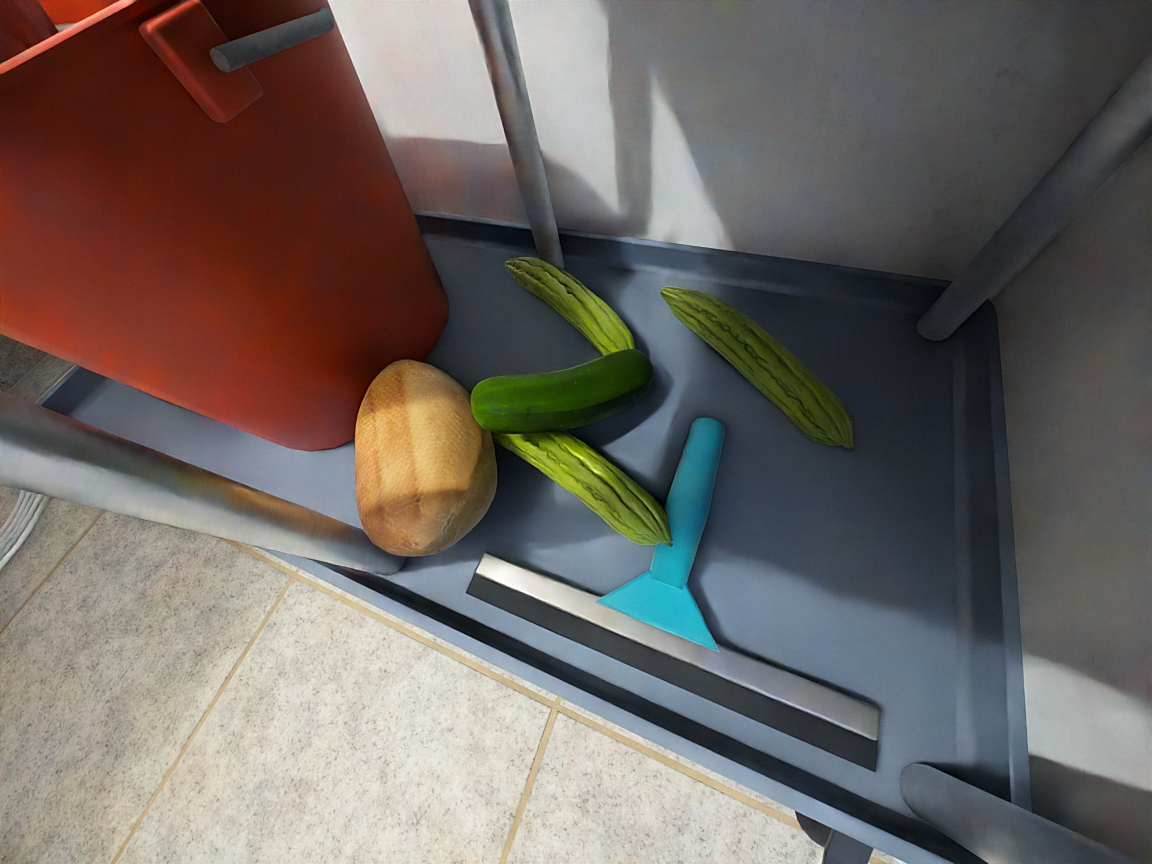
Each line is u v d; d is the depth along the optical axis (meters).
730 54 0.279
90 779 0.382
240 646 0.423
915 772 0.201
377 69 0.378
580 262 0.424
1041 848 0.133
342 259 0.266
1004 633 0.208
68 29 0.136
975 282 0.275
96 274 0.169
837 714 0.211
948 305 0.298
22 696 0.429
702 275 0.389
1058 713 0.206
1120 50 0.216
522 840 0.321
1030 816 0.146
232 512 0.172
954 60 0.242
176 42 0.154
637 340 0.366
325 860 0.331
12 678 0.440
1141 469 0.199
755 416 0.315
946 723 0.215
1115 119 0.189
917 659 0.230
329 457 0.351
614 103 0.332
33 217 0.147
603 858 0.309
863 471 0.284
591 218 0.438
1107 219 0.258
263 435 0.317
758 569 0.263
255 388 0.256
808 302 0.360
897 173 0.303
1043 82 0.237
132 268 0.176
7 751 0.404
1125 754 0.173
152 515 0.149
